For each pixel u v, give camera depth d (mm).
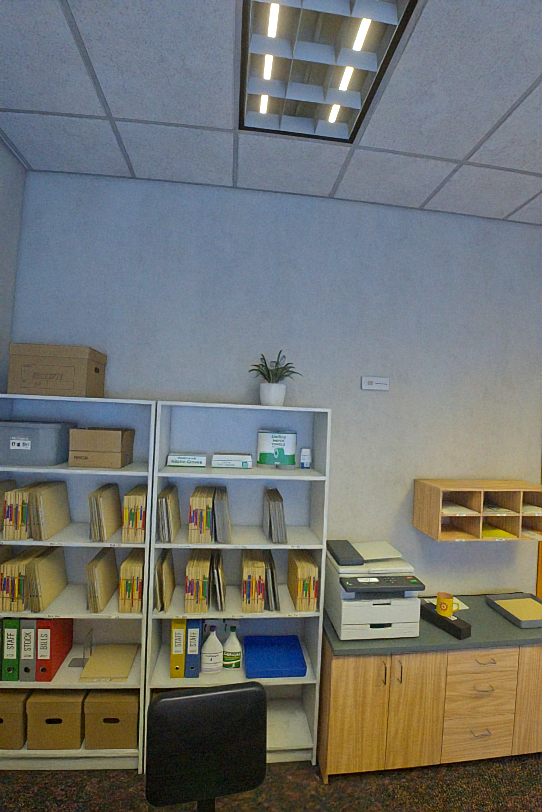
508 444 2408
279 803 1661
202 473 1859
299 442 2245
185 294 2200
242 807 1635
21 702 1736
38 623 1763
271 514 1914
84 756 1774
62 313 2119
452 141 1758
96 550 2098
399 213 2365
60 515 1952
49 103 1615
